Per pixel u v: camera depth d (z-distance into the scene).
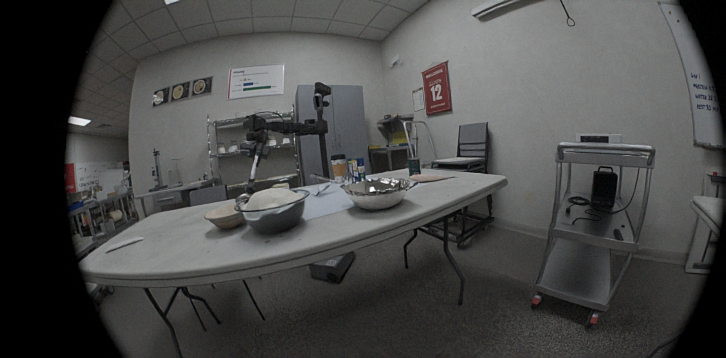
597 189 0.663
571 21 0.718
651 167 0.215
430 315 0.823
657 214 0.373
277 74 2.173
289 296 0.962
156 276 0.115
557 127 1.131
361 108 2.494
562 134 1.104
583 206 0.727
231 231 0.369
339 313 0.864
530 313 0.643
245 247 0.298
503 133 1.582
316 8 1.790
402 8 2.076
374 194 0.461
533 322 0.578
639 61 0.344
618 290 0.409
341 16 2.105
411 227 0.465
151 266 0.120
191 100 1.451
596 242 0.423
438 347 0.604
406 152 2.708
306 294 1.006
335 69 2.669
